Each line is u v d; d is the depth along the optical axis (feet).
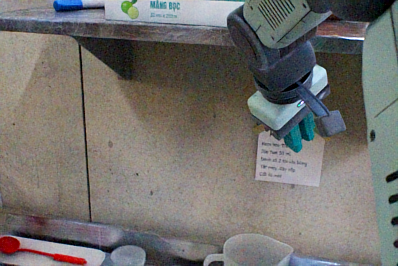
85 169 3.553
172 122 3.250
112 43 2.933
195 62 3.067
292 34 1.288
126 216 3.609
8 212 3.708
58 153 3.563
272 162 3.160
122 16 2.242
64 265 3.438
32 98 3.454
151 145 3.350
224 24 2.123
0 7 3.268
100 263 3.412
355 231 3.199
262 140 3.122
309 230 3.279
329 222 3.222
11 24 2.299
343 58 2.838
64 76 3.330
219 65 3.035
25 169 3.688
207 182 3.343
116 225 3.557
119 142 3.404
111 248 3.582
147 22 2.222
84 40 2.566
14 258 3.502
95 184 3.578
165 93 3.190
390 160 0.505
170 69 3.124
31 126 3.539
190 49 3.045
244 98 3.070
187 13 2.151
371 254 3.228
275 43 1.424
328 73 2.889
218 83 3.077
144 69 3.168
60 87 3.367
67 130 3.475
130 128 3.344
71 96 3.371
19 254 3.551
